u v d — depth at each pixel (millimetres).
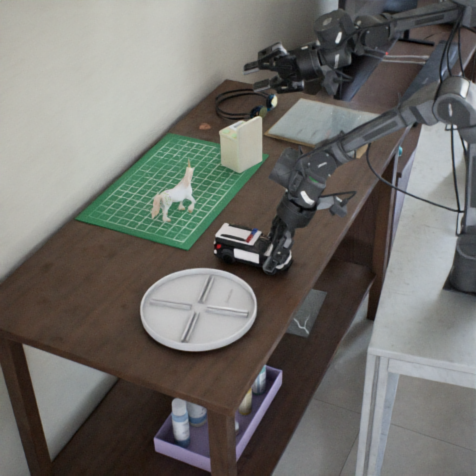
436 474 2188
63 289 1692
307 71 1671
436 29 3514
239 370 1492
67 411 2137
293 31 2997
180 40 2223
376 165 2070
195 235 1834
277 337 1564
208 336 1550
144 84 2102
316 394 2430
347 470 2204
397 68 3199
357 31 1633
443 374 1479
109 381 2315
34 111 1713
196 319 1579
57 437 2122
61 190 1872
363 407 1585
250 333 1572
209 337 1547
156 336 1542
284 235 1646
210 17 2355
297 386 2187
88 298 1667
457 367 1457
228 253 1732
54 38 1716
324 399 2413
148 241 1823
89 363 1528
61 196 1878
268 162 2092
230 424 1522
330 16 1623
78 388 2162
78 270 1743
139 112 2112
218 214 1903
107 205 1940
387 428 2143
